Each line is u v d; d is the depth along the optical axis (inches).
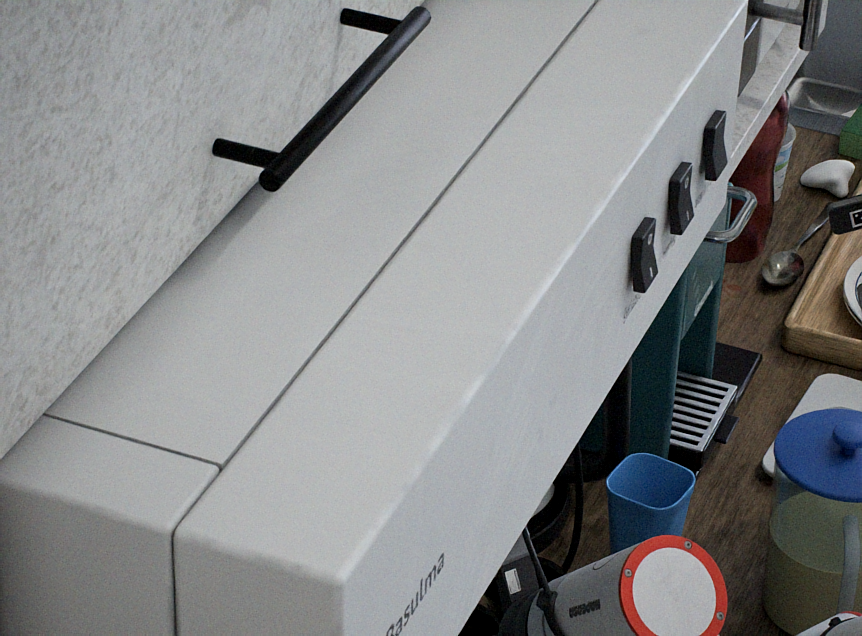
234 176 42.75
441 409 38.81
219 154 41.58
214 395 38.92
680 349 90.21
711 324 89.14
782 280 98.24
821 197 103.51
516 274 41.91
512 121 45.99
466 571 41.35
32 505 37.08
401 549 37.72
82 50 36.45
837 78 123.65
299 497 36.95
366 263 42.04
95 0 36.45
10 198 35.52
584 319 44.48
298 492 37.05
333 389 39.14
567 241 42.78
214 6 40.32
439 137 45.44
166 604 37.09
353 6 45.94
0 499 37.28
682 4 49.92
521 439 42.53
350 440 38.10
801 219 102.09
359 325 40.57
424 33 48.61
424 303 41.14
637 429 86.60
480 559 41.97
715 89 49.59
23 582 38.04
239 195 43.15
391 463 37.68
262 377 39.34
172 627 37.36
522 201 43.77
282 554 35.89
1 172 35.09
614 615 65.23
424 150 45.06
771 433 90.36
